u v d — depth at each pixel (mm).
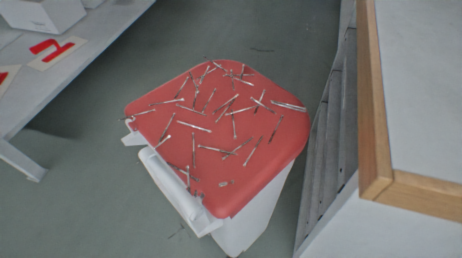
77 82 1411
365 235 444
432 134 221
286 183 1001
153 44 1633
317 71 1431
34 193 994
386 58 291
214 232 644
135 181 1019
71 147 1131
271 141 421
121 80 1414
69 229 904
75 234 893
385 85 262
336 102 729
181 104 479
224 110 462
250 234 691
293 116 455
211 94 488
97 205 958
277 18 1812
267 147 414
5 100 1030
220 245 798
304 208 888
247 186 372
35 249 864
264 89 501
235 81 518
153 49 1598
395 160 206
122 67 1488
